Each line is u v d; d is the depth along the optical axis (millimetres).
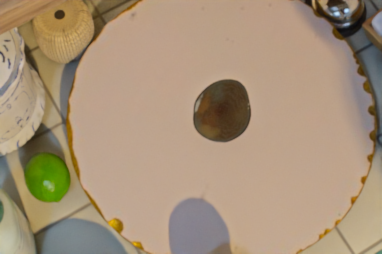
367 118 920
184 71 938
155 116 916
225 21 964
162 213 874
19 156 933
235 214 875
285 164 898
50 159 881
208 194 883
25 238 820
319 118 919
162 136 907
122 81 931
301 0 1019
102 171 890
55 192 875
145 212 874
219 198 882
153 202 878
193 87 930
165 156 898
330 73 941
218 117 917
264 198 882
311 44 954
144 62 941
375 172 935
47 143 940
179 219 872
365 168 898
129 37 953
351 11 971
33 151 936
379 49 988
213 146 904
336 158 901
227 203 880
